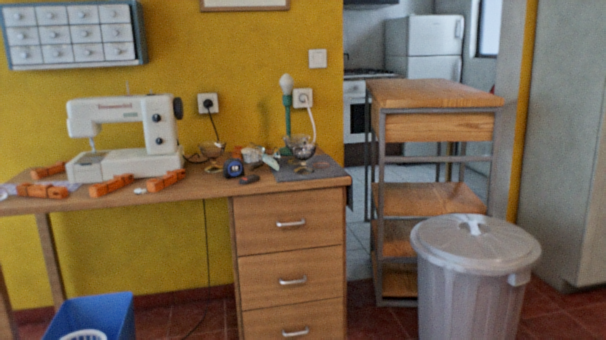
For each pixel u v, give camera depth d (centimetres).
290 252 153.5
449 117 179.1
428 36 401.0
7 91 171.2
